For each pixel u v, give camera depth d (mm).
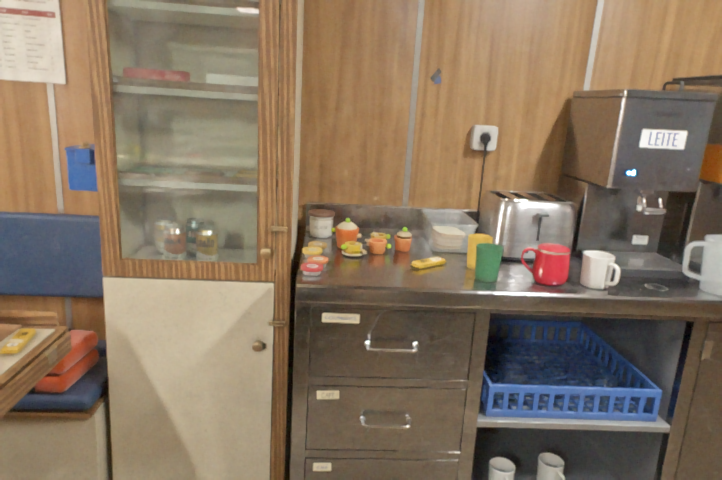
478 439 2020
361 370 1488
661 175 1623
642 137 1591
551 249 1474
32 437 1686
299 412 1508
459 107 1910
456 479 1597
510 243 1696
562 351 2033
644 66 1912
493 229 1722
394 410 1524
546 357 1950
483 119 1925
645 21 1875
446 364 1498
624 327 1841
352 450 1548
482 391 1616
